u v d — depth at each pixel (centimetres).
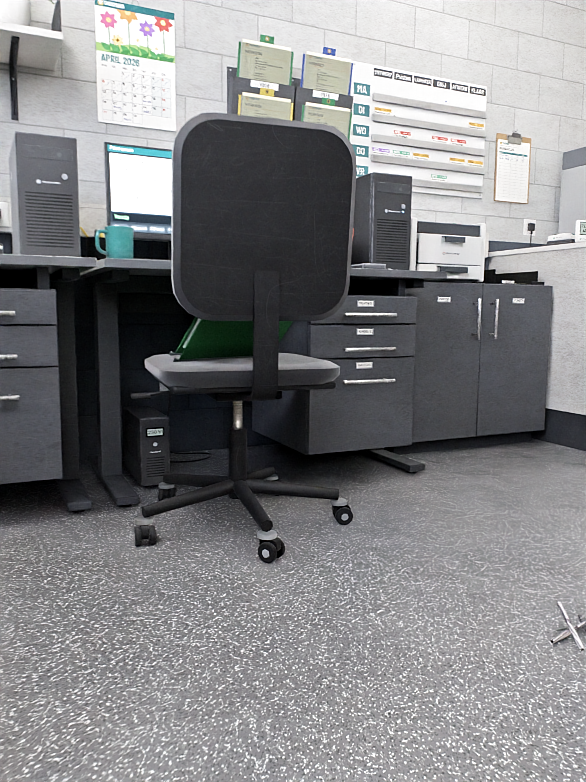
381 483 227.2
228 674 107.6
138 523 164.6
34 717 95.9
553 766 86.5
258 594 137.9
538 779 84.0
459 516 191.4
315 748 89.6
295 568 151.9
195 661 111.5
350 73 276.0
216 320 149.6
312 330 212.4
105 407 217.3
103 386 216.2
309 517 189.4
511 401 287.1
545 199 341.4
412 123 299.4
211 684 104.7
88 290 250.7
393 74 293.6
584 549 165.6
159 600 134.7
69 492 199.9
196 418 275.0
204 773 84.6
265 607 131.9
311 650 115.4
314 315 155.9
